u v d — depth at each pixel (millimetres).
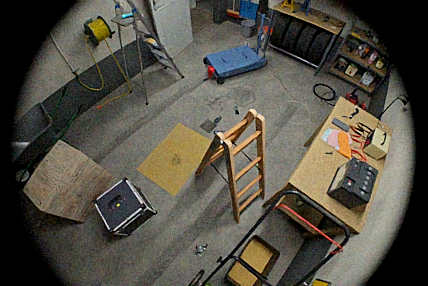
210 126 2405
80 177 1583
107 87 2675
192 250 1694
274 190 1967
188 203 1917
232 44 3349
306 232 1659
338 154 1235
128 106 2616
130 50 2605
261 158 1321
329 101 2603
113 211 1521
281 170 2080
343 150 1237
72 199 1566
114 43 2343
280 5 2575
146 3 2315
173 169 2108
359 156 1223
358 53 2440
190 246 1712
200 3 4410
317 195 1099
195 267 1620
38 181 1383
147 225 1812
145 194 1972
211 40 3433
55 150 1534
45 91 1962
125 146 2279
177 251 1691
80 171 1561
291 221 1803
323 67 3009
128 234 1721
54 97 2105
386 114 1663
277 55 3166
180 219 1839
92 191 1792
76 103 2413
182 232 1777
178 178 2052
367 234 903
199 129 2385
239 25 3734
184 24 2964
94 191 1821
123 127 2429
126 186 1633
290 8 2526
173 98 2670
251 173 2069
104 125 2456
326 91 2708
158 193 1975
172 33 2813
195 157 2179
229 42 3386
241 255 1634
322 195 1097
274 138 2295
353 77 2761
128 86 2833
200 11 4141
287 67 2993
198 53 3218
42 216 1832
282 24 2649
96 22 1805
